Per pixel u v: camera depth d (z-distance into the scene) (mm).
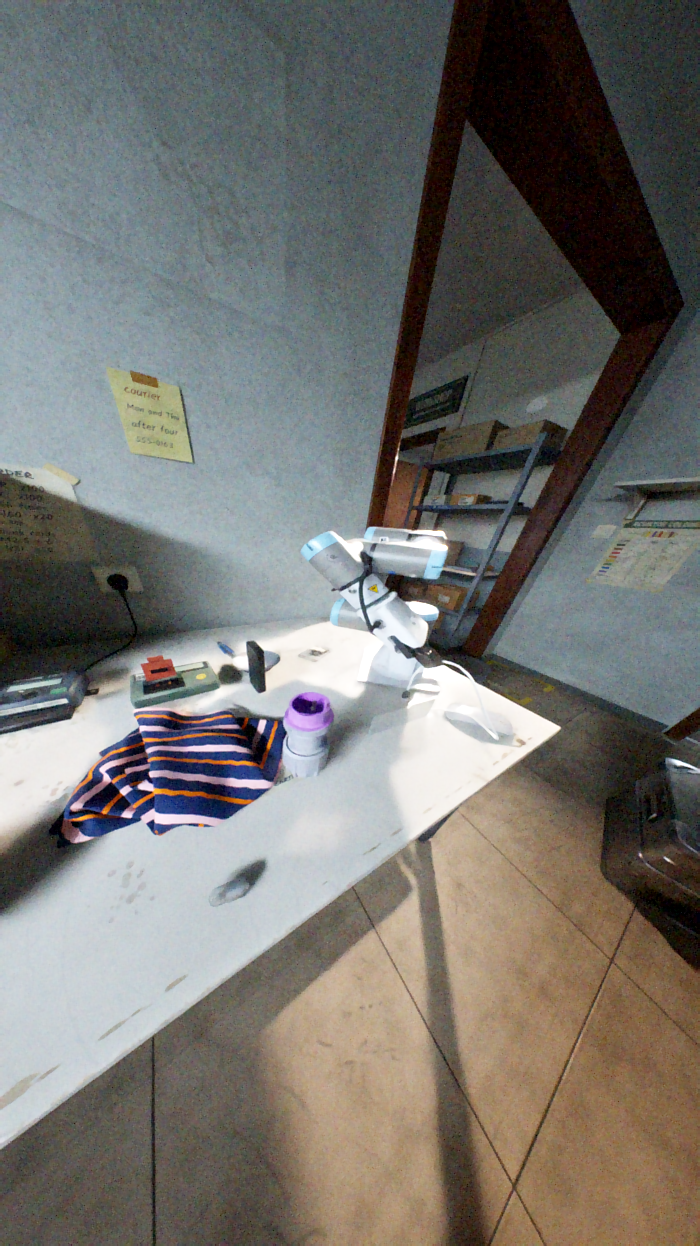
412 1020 529
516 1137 433
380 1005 543
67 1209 366
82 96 324
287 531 754
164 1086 449
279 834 285
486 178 942
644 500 1280
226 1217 368
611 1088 478
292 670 602
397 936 637
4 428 430
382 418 707
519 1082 477
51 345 409
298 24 363
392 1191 391
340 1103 447
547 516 1441
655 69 576
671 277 896
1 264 357
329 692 533
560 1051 509
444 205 527
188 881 242
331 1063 480
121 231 385
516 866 793
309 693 307
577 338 1354
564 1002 564
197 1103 438
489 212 1039
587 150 594
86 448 484
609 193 663
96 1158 396
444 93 449
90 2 300
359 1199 384
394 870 760
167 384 487
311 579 886
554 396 1476
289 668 609
